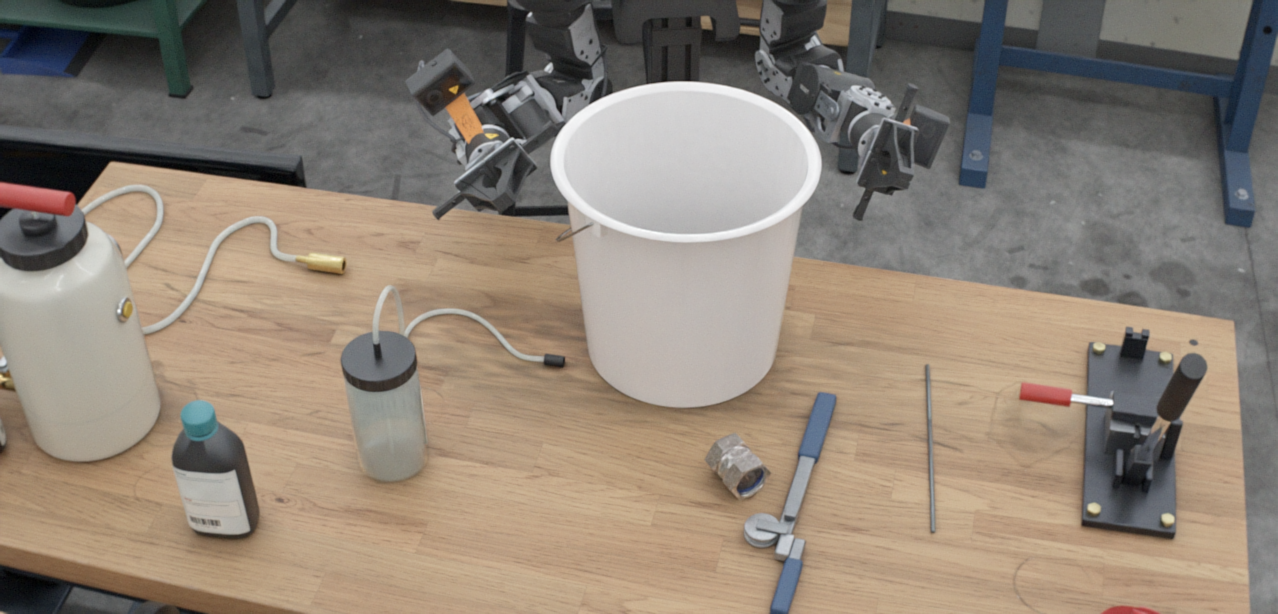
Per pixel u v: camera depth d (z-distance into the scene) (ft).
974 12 12.934
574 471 5.634
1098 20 12.677
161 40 12.358
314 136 12.270
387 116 12.461
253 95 12.710
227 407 5.871
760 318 5.678
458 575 5.280
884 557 5.327
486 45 13.223
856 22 11.019
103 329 5.348
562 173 5.502
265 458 5.678
